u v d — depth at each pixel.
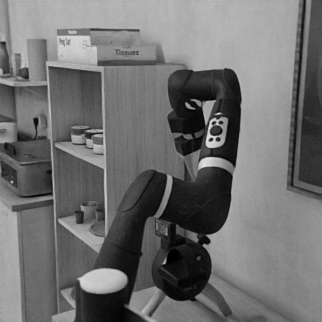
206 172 1.262
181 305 1.752
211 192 1.218
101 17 2.568
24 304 2.473
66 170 2.401
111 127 1.870
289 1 1.534
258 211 1.750
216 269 1.994
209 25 1.857
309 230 1.568
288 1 1.537
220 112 1.357
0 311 2.828
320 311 1.575
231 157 1.289
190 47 1.969
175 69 1.962
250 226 1.794
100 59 1.874
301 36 1.489
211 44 1.860
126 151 1.921
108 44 2.030
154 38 2.177
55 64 2.189
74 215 2.461
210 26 1.853
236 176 1.825
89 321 0.916
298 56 1.500
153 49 1.952
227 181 1.257
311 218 1.556
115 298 0.906
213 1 1.824
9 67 3.276
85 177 2.457
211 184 1.234
